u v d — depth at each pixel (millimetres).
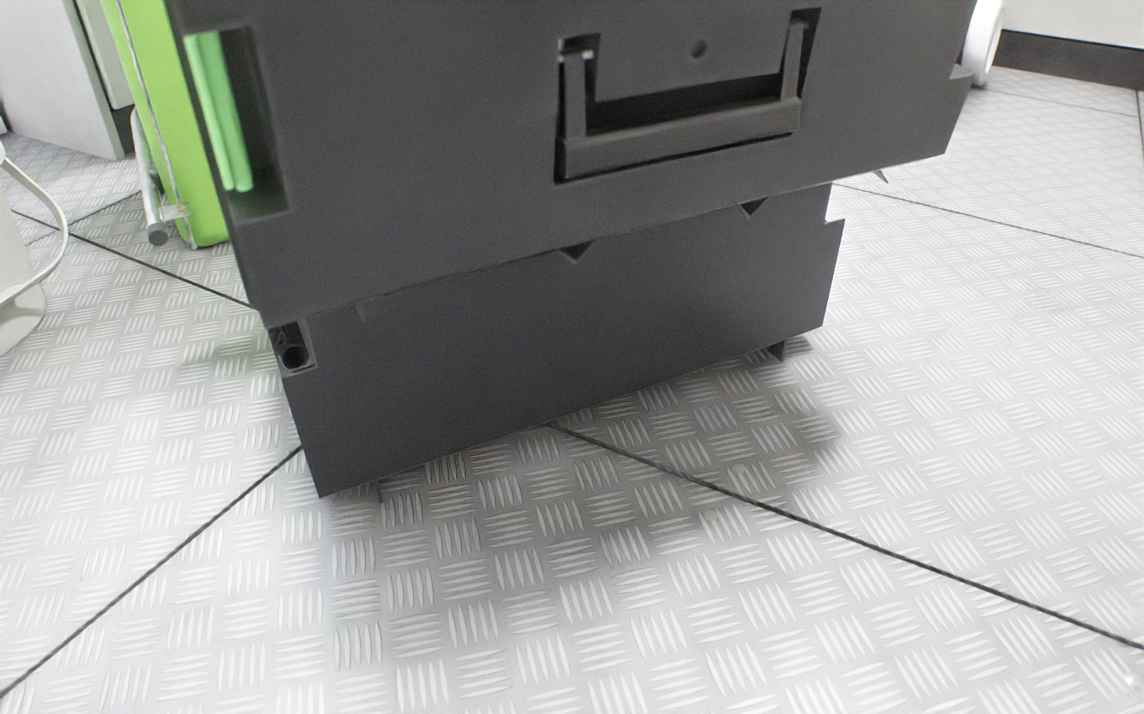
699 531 646
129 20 869
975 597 578
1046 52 1673
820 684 527
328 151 378
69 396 813
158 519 667
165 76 920
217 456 732
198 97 384
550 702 525
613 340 697
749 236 699
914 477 685
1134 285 942
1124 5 1517
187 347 883
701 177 508
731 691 527
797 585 597
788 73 481
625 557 626
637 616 580
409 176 409
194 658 553
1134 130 1404
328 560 629
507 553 633
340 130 374
